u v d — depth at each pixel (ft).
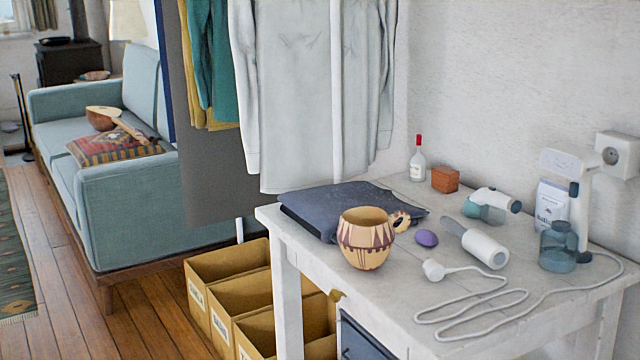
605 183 4.429
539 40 4.688
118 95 12.901
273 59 5.300
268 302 7.888
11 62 17.515
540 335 4.068
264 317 6.866
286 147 5.626
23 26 17.567
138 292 8.883
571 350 5.025
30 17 17.090
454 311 3.785
